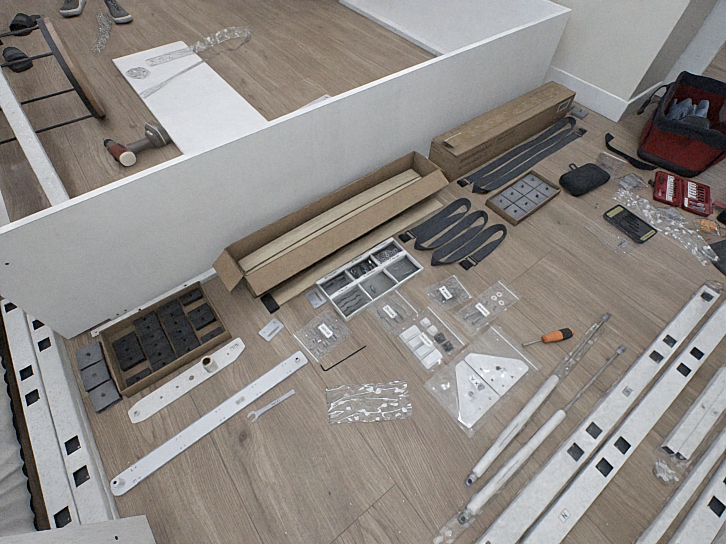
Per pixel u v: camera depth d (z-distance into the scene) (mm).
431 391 983
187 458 878
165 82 1845
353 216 1185
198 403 954
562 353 1052
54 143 1585
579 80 1785
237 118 1675
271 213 1209
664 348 1039
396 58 2088
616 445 909
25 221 772
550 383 978
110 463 869
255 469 868
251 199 1116
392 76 1154
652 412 934
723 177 1526
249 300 1139
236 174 1022
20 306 881
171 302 1105
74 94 1818
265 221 1217
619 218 1356
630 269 1233
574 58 1766
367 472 868
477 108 1561
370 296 1150
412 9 2146
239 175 1030
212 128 1627
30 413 884
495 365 1019
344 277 1190
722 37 1586
